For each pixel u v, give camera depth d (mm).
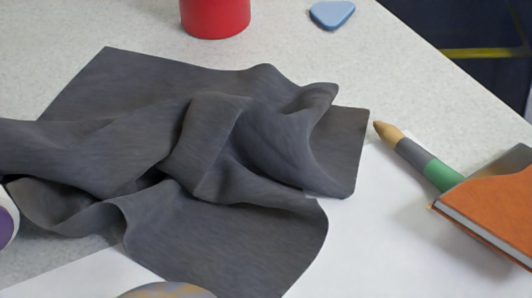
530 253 383
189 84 541
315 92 501
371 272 417
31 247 437
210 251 429
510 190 424
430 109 518
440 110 517
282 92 527
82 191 456
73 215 411
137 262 426
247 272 418
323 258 425
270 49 573
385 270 418
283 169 448
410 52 566
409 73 548
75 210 444
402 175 471
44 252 434
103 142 444
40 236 443
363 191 462
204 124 445
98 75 551
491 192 420
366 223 443
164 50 575
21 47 582
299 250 428
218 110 444
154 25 600
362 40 579
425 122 508
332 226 442
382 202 455
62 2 627
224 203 447
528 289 407
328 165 474
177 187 451
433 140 495
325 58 563
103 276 419
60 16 612
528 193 425
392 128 481
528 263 387
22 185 444
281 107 519
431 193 460
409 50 568
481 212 403
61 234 425
